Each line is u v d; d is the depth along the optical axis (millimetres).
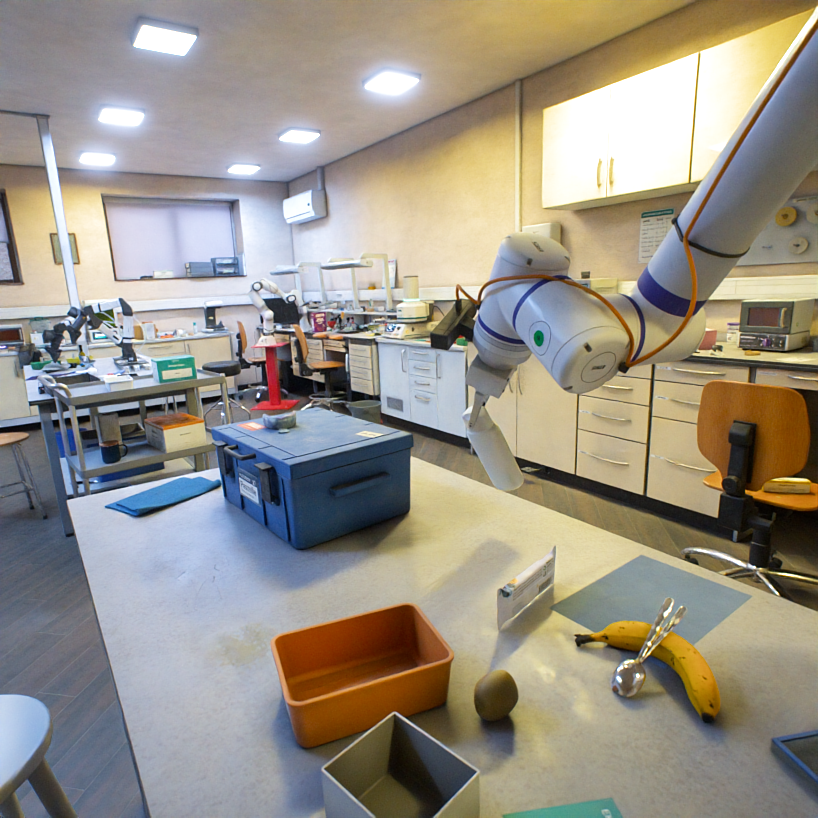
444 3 2884
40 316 5989
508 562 909
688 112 2823
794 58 489
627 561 892
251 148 5628
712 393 2017
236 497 1178
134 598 850
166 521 1137
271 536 1046
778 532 2804
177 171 6504
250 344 7584
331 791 452
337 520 1015
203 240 7231
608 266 3710
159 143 5272
